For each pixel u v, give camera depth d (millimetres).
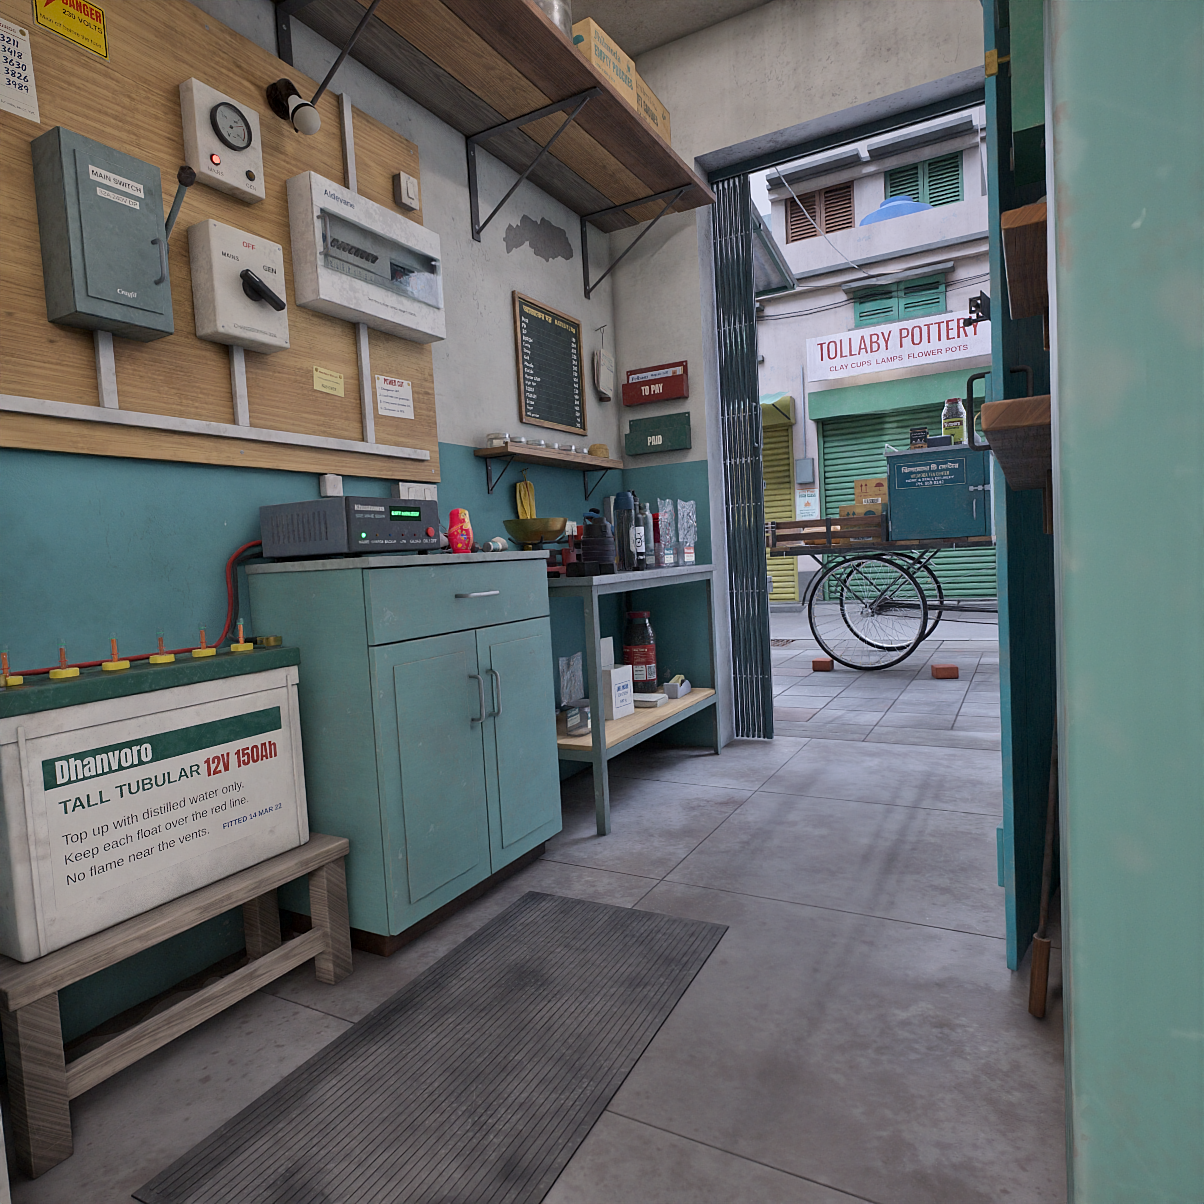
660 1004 1358
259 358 1684
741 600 3156
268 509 1646
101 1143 1102
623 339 3159
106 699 1177
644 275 3092
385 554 2027
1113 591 114
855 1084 1138
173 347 1515
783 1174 982
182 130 1540
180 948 1524
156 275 1393
